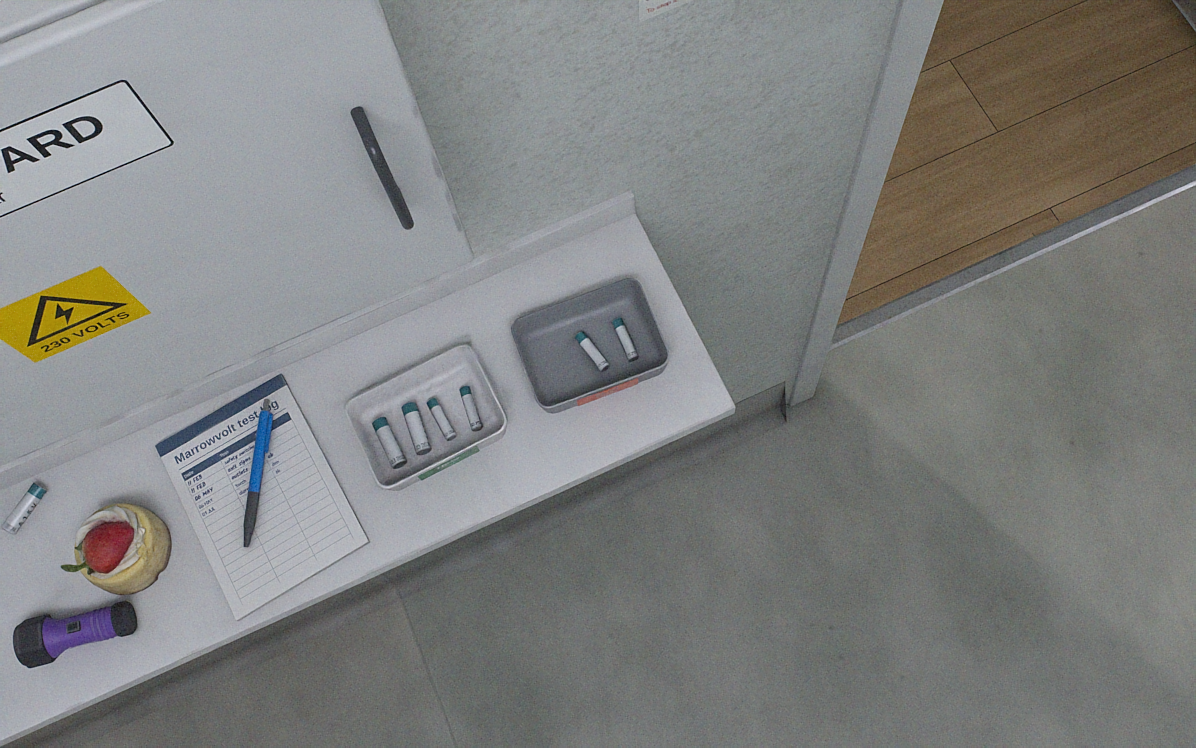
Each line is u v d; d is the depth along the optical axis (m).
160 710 1.928
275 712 1.911
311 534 1.043
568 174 1.034
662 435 1.054
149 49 0.547
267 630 1.894
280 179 0.677
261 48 0.578
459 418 1.074
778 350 1.739
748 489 1.977
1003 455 1.960
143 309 0.734
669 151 1.074
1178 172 2.116
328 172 0.690
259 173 0.664
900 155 2.177
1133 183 2.117
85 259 0.666
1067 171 2.137
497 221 1.054
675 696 1.867
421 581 1.965
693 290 1.393
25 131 0.559
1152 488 1.920
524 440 1.063
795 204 1.298
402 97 0.658
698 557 1.943
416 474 1.027
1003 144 2.167
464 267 1.092
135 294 0.717
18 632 0.998
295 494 1.057
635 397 1.069
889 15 1.026
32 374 0.747
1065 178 2.132
